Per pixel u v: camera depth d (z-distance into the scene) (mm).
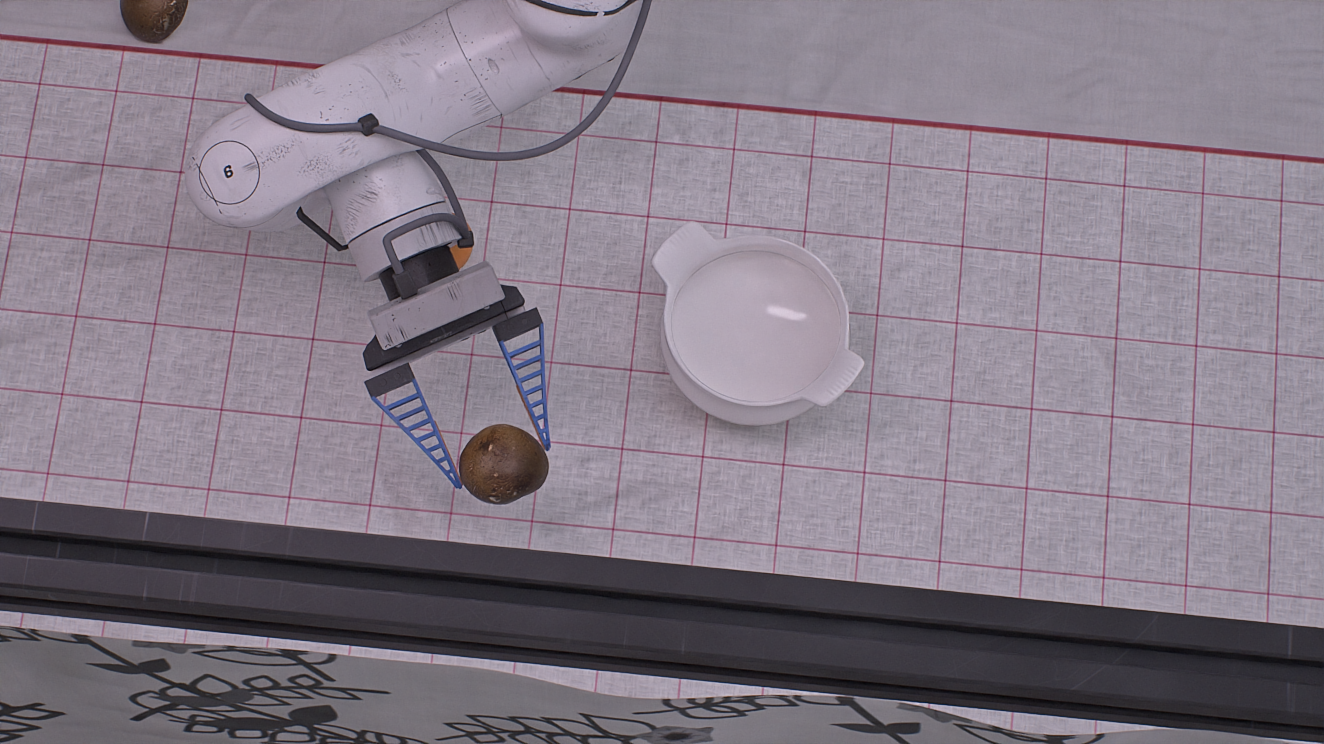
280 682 1410
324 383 2365
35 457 2344
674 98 2449
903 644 1363
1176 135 2440
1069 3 2480
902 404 2360
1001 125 2443
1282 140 2438
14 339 2378
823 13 2477
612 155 2432
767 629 1366
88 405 2359
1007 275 2397
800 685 1387
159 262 2400
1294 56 2464
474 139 2437
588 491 2335
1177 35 2470
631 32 2203
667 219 2413
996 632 1371
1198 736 1356
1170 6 2479
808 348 2349
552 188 2422
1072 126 2442
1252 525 2326
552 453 2346
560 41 2147
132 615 1394
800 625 1375
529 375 2236
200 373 2368
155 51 2463
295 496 2334
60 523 1382
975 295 2391
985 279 2396
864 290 2392
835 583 1373
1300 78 2457
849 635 1374
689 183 2424
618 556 2317
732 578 1373
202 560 1386
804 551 2319
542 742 1449
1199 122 2444
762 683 1391
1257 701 1354
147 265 2399
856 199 2419
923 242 2406
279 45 2466
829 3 2480
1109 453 2346
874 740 1413
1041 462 2344
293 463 2343
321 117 2168
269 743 1513
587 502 2332
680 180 2424
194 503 2332
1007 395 2362
